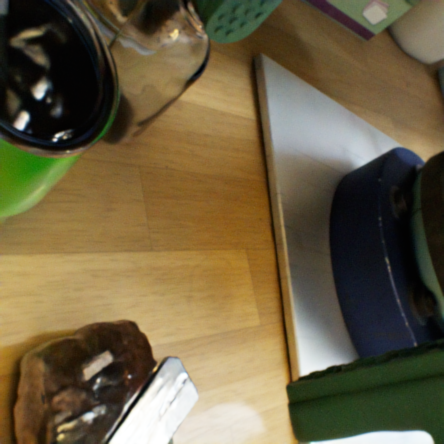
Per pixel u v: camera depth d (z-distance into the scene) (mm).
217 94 344
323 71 470
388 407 93
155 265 264
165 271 267
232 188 327
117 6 249
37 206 226
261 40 406
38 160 144
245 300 305
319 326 334
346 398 100
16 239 214
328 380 104
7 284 206
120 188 262
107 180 257
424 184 348
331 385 103
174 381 203
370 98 531
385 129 536
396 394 91
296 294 326
